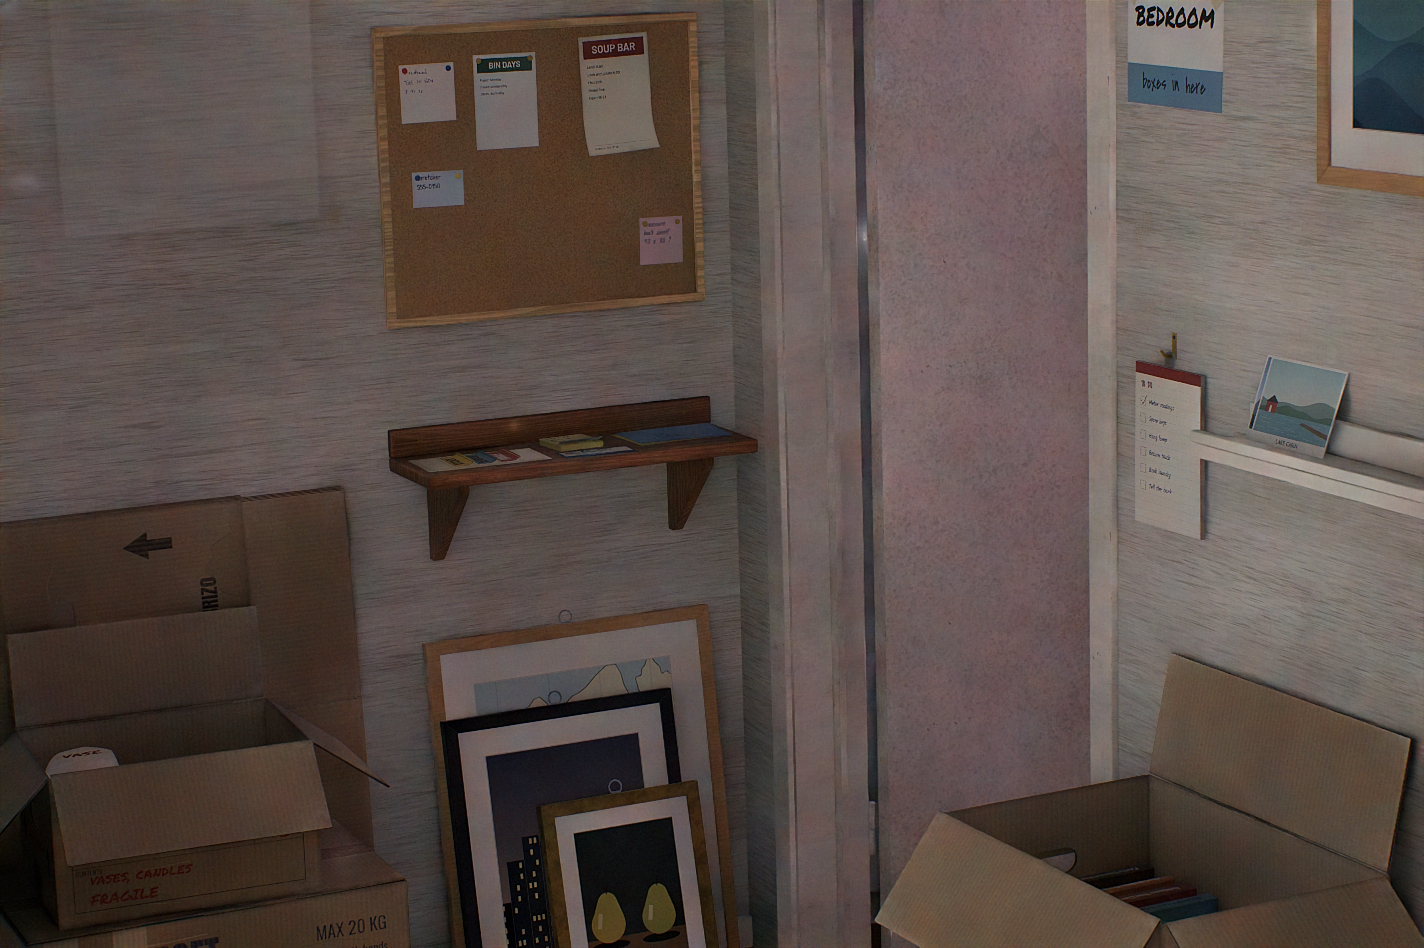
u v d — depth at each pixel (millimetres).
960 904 3640
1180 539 3895
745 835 5206
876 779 5301
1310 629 3661
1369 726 3547
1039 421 5025
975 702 5065
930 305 4908
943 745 5054
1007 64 4892
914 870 3743
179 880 4306
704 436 4891
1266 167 3640
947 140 4871
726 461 5075
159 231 4598
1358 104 3441
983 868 3643
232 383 4685
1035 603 5080
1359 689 3585
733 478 5085
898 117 4830
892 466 4929
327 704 4764
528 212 4837
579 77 4838
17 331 4529
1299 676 3692
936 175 4874
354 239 4732
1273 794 3688
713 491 5073
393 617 4862
